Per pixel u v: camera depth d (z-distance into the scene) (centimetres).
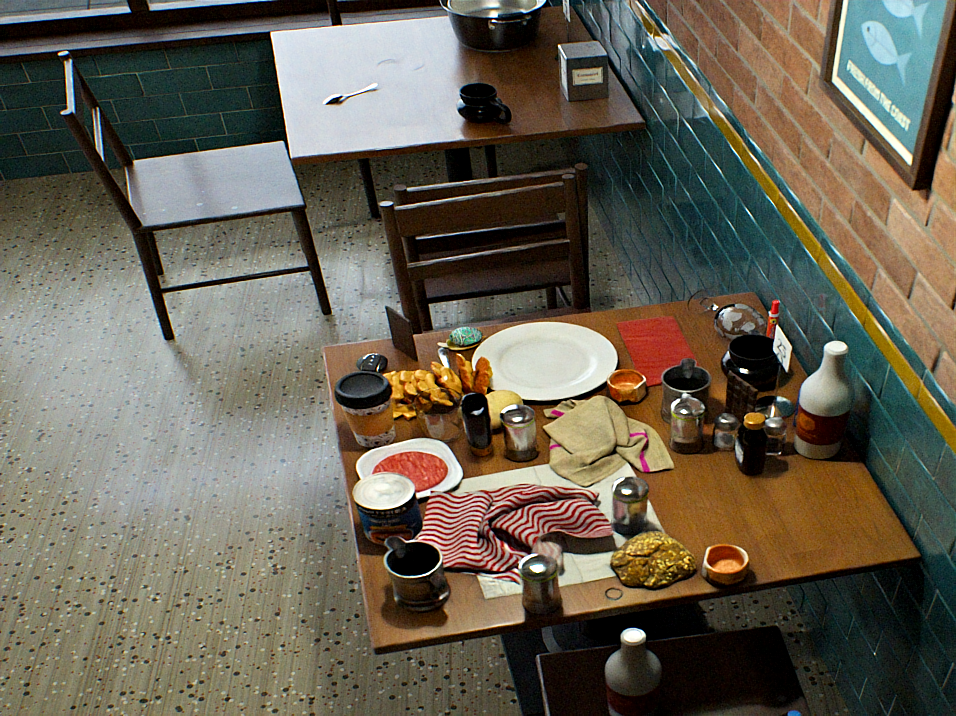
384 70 320.7
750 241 242.2
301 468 303.9
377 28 340.9
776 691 203.4
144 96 396.4
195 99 401.1
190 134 411.0
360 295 359.6
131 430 314.4
